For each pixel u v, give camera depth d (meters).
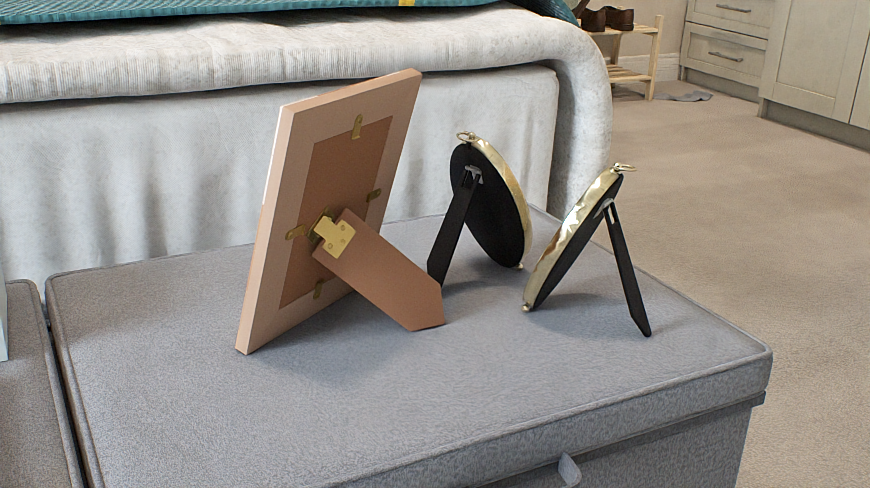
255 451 0.581
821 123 3.120
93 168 0.904
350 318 0.758
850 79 2.933
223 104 0.949
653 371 0.696
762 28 3.424
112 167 0.912
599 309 0.791
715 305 1.830
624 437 0.683
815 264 2.051
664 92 3.665
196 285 0.799
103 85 0.864
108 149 0.904
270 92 0.980
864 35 2.862
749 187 2.556
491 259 0.888
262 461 0.572
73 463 0.564
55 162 0.884
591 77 1.153
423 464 0.589
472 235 0.944
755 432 1.409
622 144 2.917
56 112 0.876
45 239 0.908
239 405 0.629
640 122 3.192
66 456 0.572
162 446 0.582
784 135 3.110
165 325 0.729
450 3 1.116
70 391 0.651
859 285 1.952
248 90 0.982
